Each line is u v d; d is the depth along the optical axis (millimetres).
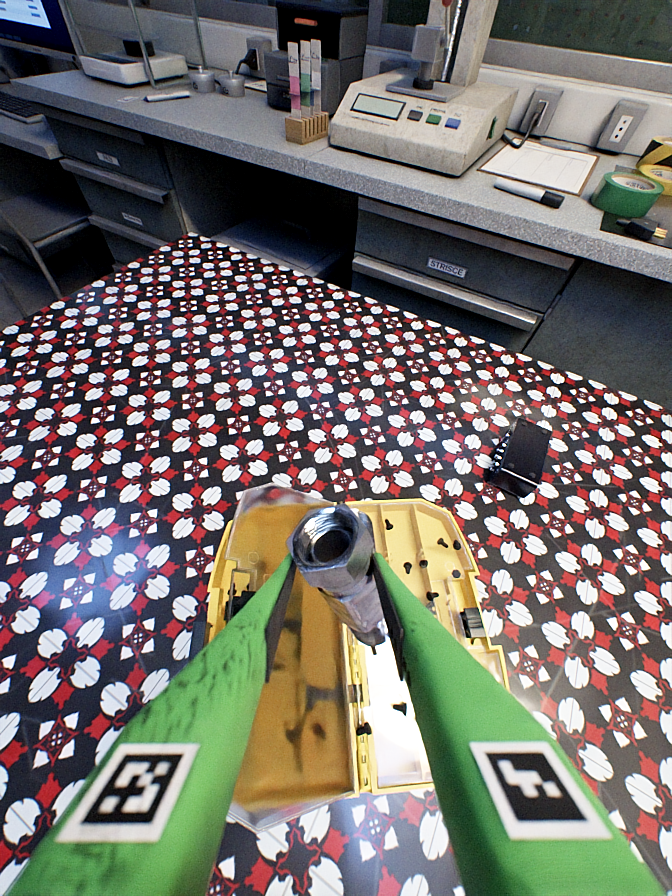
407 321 740
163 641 379
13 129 1172
